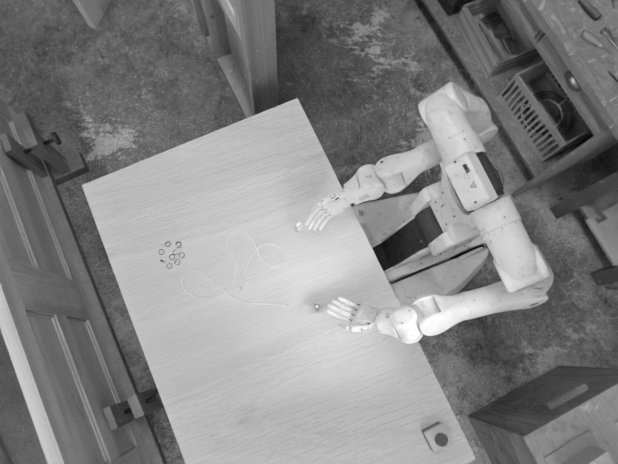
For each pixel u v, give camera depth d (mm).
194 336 1663
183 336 1662
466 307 1402
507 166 2637
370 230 2152
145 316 1675
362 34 2808
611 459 1627
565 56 1797
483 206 1180
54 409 1544
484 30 2568
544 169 2401
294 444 1589
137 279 1704
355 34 2807
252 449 1583
